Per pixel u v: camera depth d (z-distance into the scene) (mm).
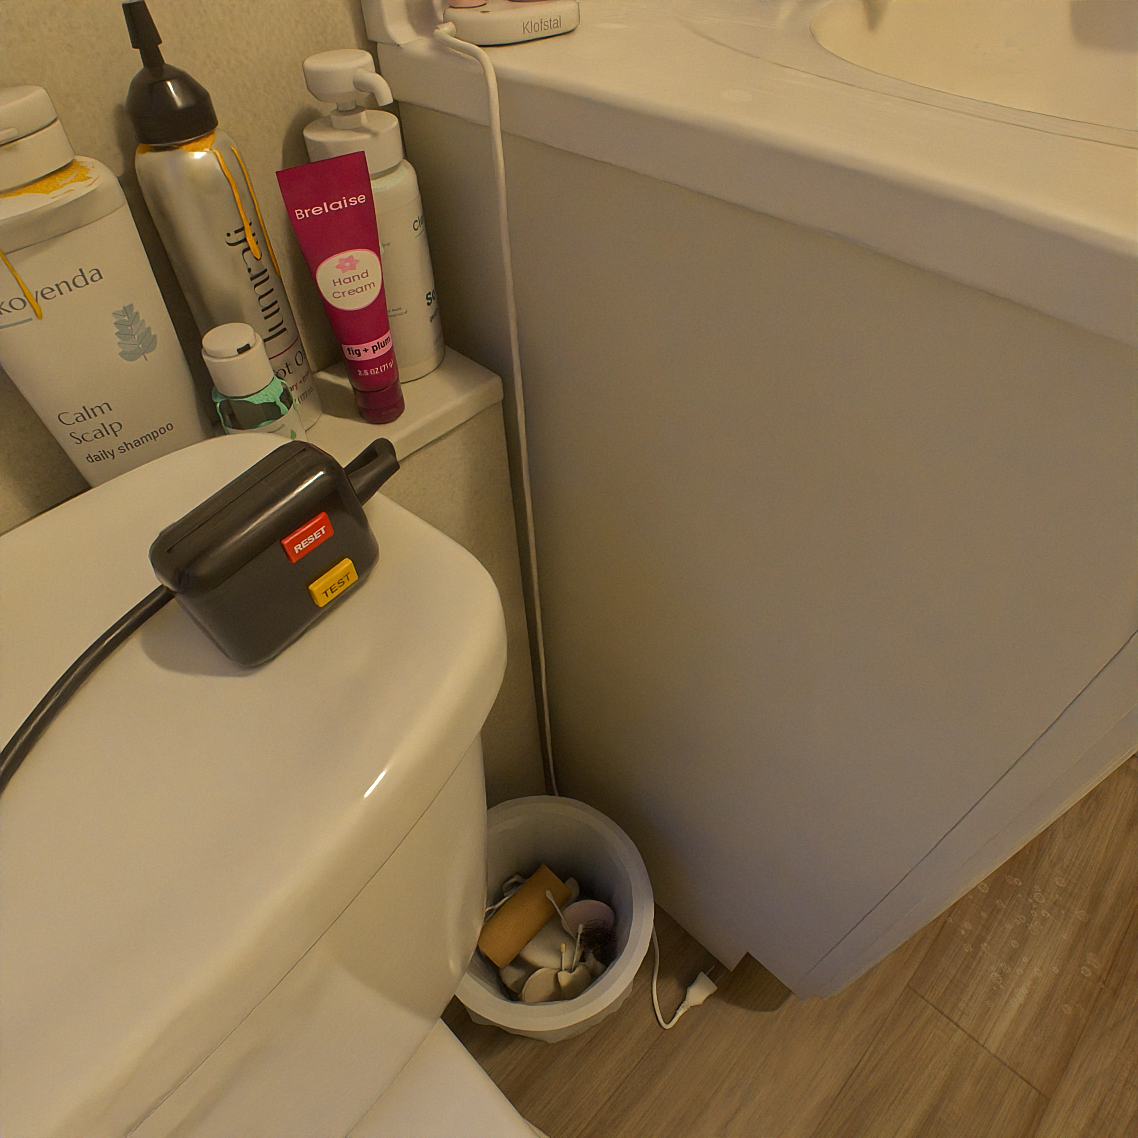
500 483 503
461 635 231
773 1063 770
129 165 320
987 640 314
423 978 333
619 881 690
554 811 704
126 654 234
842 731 427
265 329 357
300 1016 232
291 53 344
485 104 333
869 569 342
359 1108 357
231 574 197
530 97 311
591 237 351
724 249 301
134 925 176
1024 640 300
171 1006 162
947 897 462
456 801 281
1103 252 194
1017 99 542
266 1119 254
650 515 446
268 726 215
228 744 212
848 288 271
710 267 311
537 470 513
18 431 344
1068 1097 730
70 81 287
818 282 279
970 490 281
